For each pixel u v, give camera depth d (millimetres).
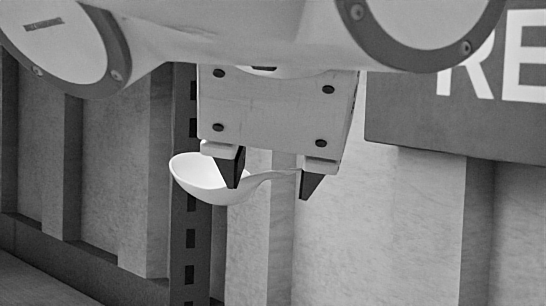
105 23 431
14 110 1660
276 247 1005
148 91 1210
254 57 409
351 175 930
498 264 781
